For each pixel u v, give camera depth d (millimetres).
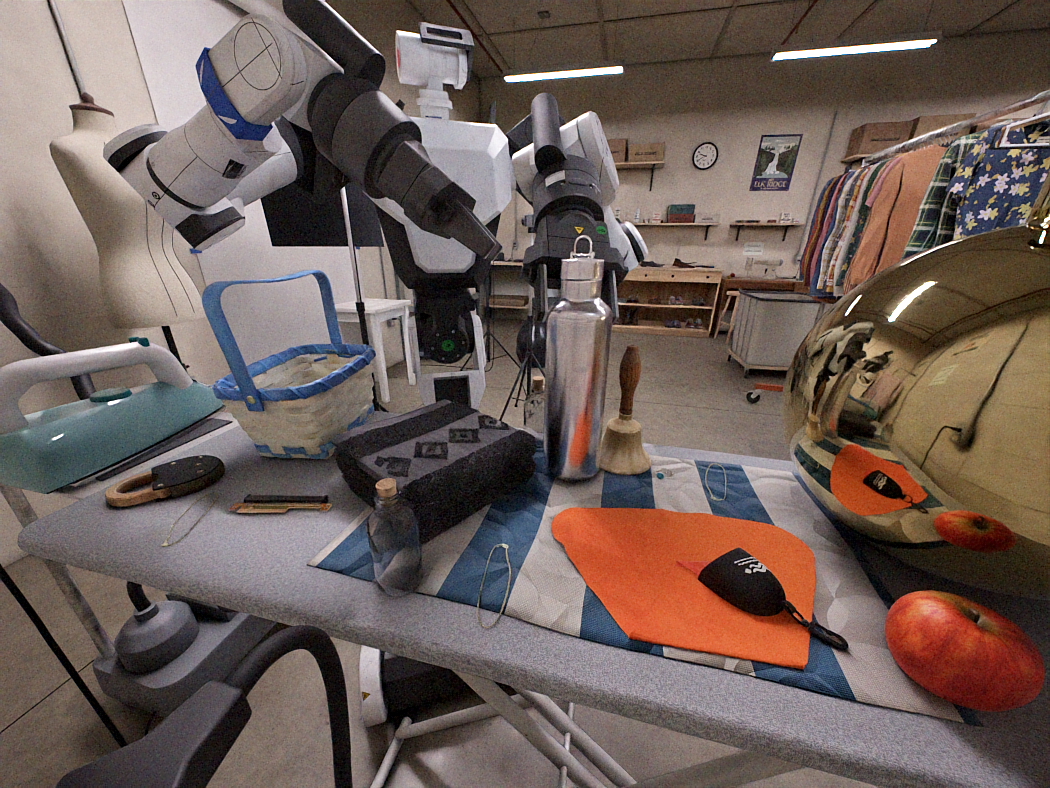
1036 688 226
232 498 448
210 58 362
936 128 4154
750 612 311
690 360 4245
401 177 379
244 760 952
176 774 76
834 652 285
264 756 960
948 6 3577
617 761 958
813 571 354
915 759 227
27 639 1232
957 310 264
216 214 516
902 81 4302
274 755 962
